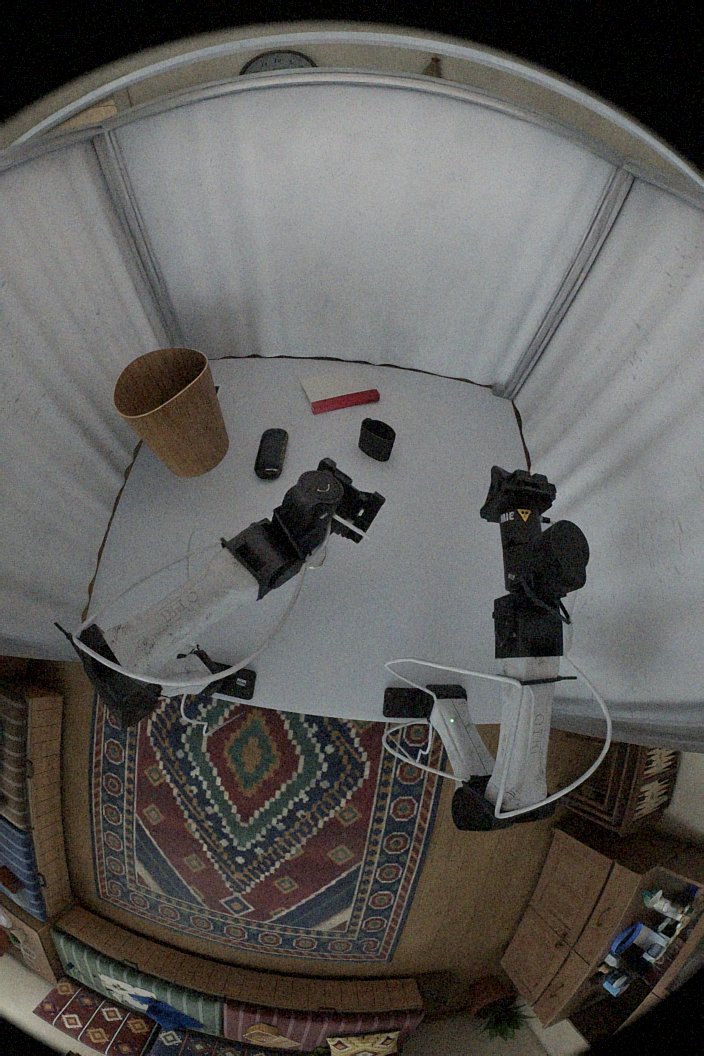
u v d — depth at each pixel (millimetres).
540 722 277
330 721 1396
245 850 1192
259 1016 506
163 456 737
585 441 595
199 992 593
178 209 432
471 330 763
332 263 634
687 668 277
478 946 907
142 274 593
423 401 931
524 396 879
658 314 256
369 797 1285
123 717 293
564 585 262
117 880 1063
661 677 331
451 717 488
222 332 898
